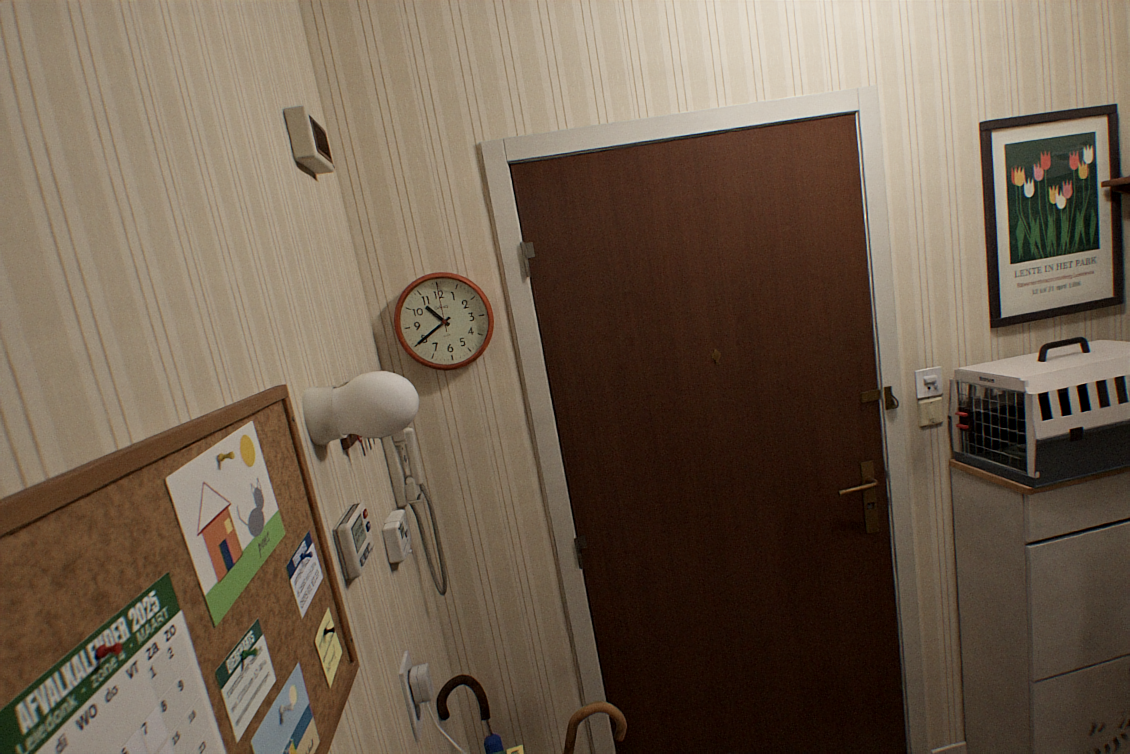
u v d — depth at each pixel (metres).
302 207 1.186
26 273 0.439
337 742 0.851
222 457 0.648
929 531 1.940
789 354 1.785
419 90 1.542
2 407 0.396
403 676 1.232
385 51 1.518
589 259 1.665
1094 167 1.810
